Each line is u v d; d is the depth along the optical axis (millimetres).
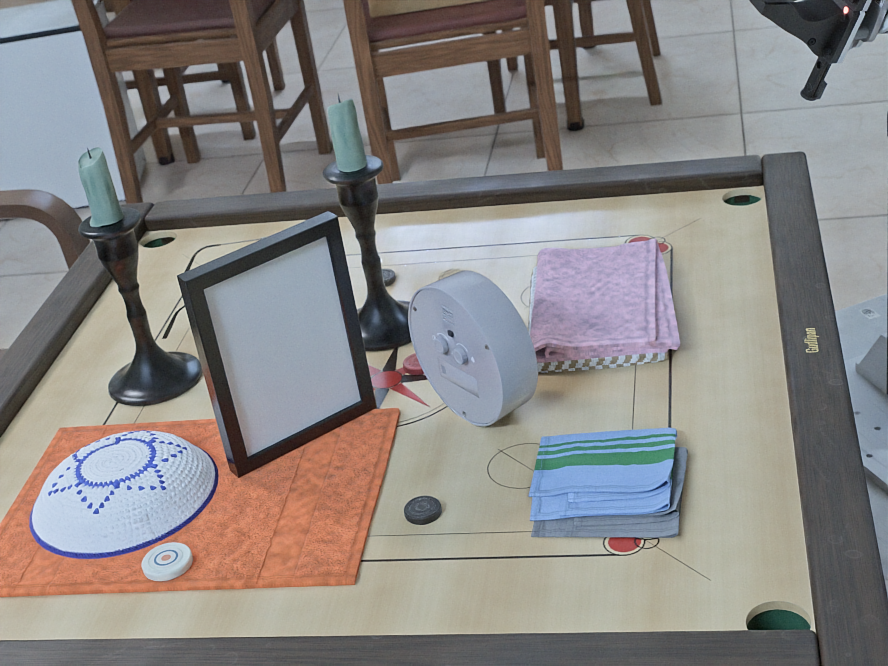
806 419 1164
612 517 1116
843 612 964
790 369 1232
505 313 1198
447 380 1272
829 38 994
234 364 1204
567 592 1053
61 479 1219
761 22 4027
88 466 1221
